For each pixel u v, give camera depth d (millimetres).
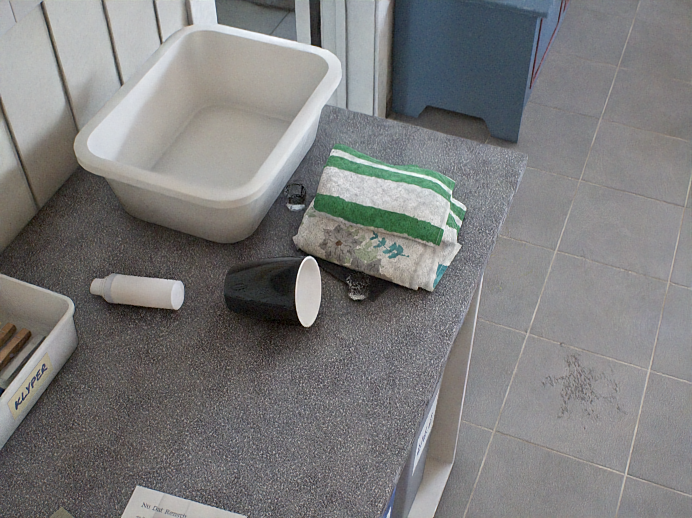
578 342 2203
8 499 946
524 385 2119
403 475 1621
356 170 1197
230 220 1145
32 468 971
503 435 2028
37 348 1068
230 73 1357
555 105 2832
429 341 1084
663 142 2709
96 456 981
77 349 1079
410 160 1305
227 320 1108
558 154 2674
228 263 1172
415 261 1133
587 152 2679
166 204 1162
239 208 1129
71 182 1279
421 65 2645
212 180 1274
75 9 1195
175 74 1316
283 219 1226
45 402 1028
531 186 2580
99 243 1198
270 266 1057
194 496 948
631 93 2872
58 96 1214
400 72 2693
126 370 1058
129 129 1238
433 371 1055
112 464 974
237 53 1331
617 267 2369
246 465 973
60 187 1273
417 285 1127
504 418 2058
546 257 2394
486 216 1227
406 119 2788
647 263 2377
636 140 2716
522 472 1965
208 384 1044
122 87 1231
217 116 1371
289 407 1022
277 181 1217
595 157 2664
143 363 1065
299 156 1279
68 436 998
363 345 1081
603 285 2326
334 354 1072
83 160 1130
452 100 2691
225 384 1044
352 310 1118
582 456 1990
